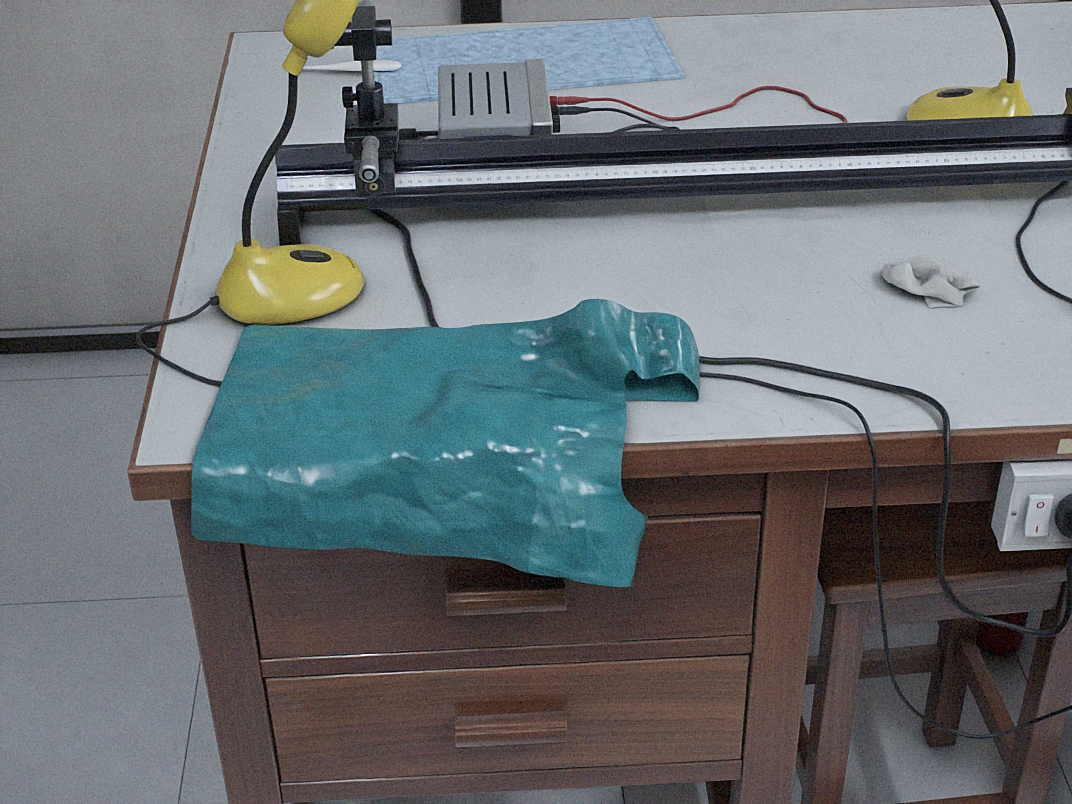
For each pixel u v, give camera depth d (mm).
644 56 2022
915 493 1492
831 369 1492
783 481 1468
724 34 2080
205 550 1480
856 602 1731
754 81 1970
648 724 1650
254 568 1499
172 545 2642
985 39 2054
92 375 3025
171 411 1457
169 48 2766
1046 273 1616
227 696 1592
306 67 2004
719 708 1642
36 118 2829
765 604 1557
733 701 1637
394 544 1420
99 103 2819
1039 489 1437
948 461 1408
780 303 1581
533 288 1610
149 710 2356
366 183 1631
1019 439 1421
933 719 2246
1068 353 1506
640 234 1689
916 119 1846
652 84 1968
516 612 1514
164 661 2434
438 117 1743
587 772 1688
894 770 2246
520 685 1608
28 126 2837
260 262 1553
